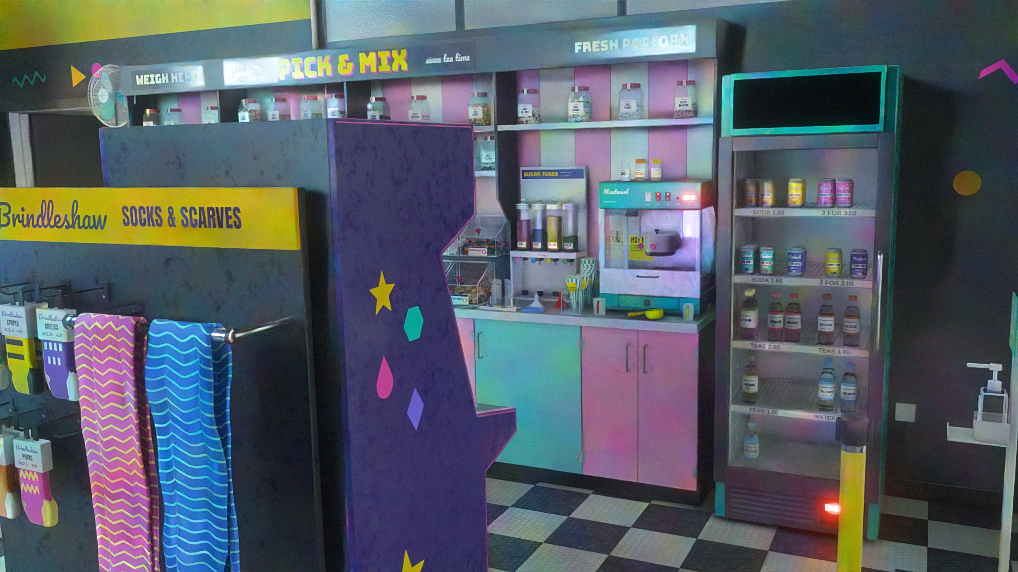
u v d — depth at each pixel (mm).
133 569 1769
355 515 1821
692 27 4073
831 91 3488
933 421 4142
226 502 1658
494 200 4944
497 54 4513
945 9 3875
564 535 3901
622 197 4181
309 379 1750
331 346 1776
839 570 2475
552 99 4707
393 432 1937
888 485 4262
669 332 4049
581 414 4309
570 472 4453
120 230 1894
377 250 1847
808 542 3785
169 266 1864
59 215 1969
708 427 4272
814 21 4109
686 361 4034
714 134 4126
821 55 4117
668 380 4085
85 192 1923
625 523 4013
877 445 3611
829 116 3505
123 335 1682
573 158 4705
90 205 1922
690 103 4227
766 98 3598
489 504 4262
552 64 4393
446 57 4640
